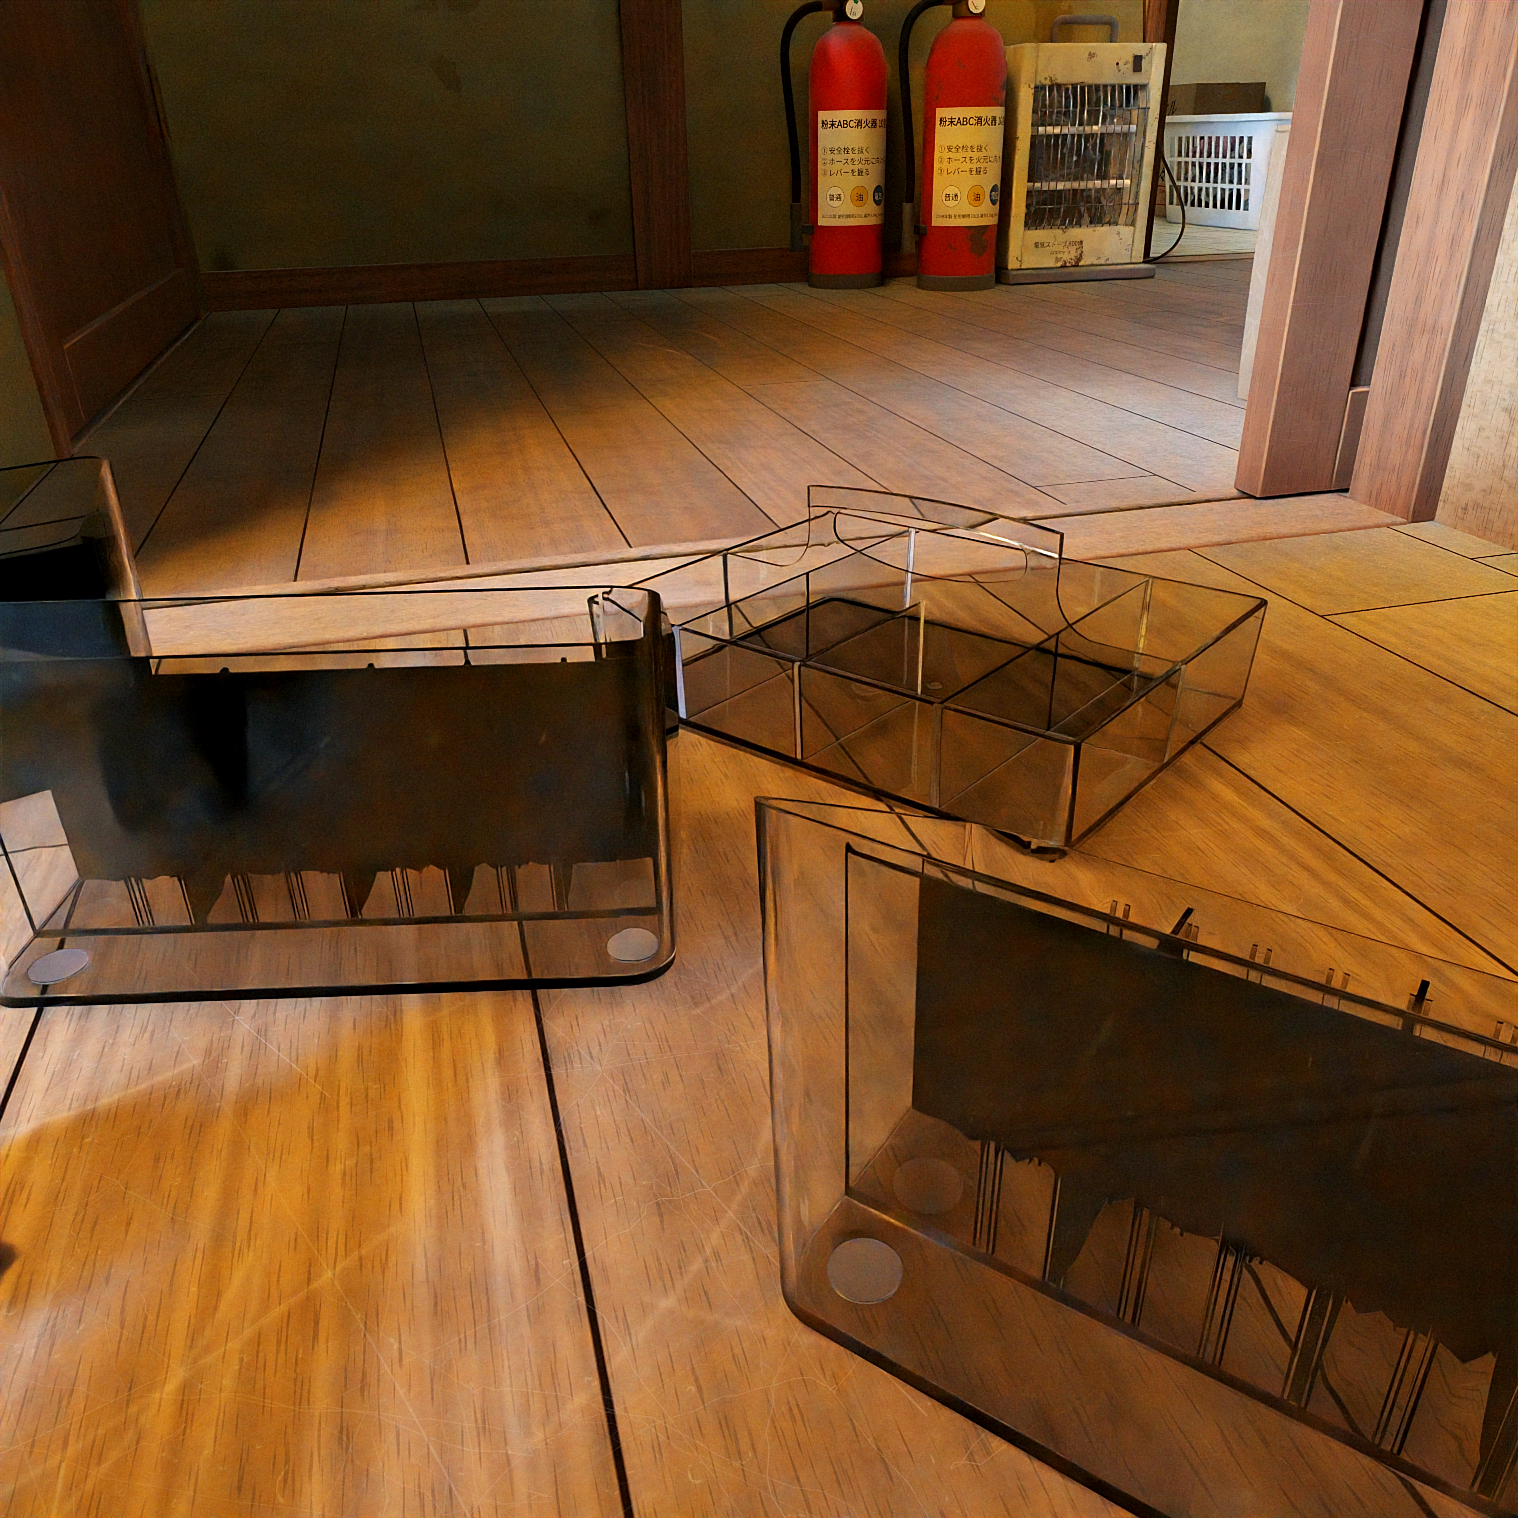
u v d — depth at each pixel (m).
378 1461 0.252
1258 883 0.437
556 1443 0.254
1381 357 0.821
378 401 1.273
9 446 0.933
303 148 1.919
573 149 2.022
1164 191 3.538
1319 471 0.865
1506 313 0.748
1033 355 1.453
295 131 1.906
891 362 1.428
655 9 1.956
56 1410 0.263
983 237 2.007
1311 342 0.819
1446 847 0.456
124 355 1.325
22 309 0.996
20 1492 0.247
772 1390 0.264
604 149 2.034
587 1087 0.349
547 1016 0.378
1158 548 0.776
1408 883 0.435
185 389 1.356
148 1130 0.337
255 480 0.985
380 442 1.100
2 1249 0.302
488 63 1.936
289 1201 0.314
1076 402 1.202
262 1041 0.370
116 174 1.468
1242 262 2.372
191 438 1.130
